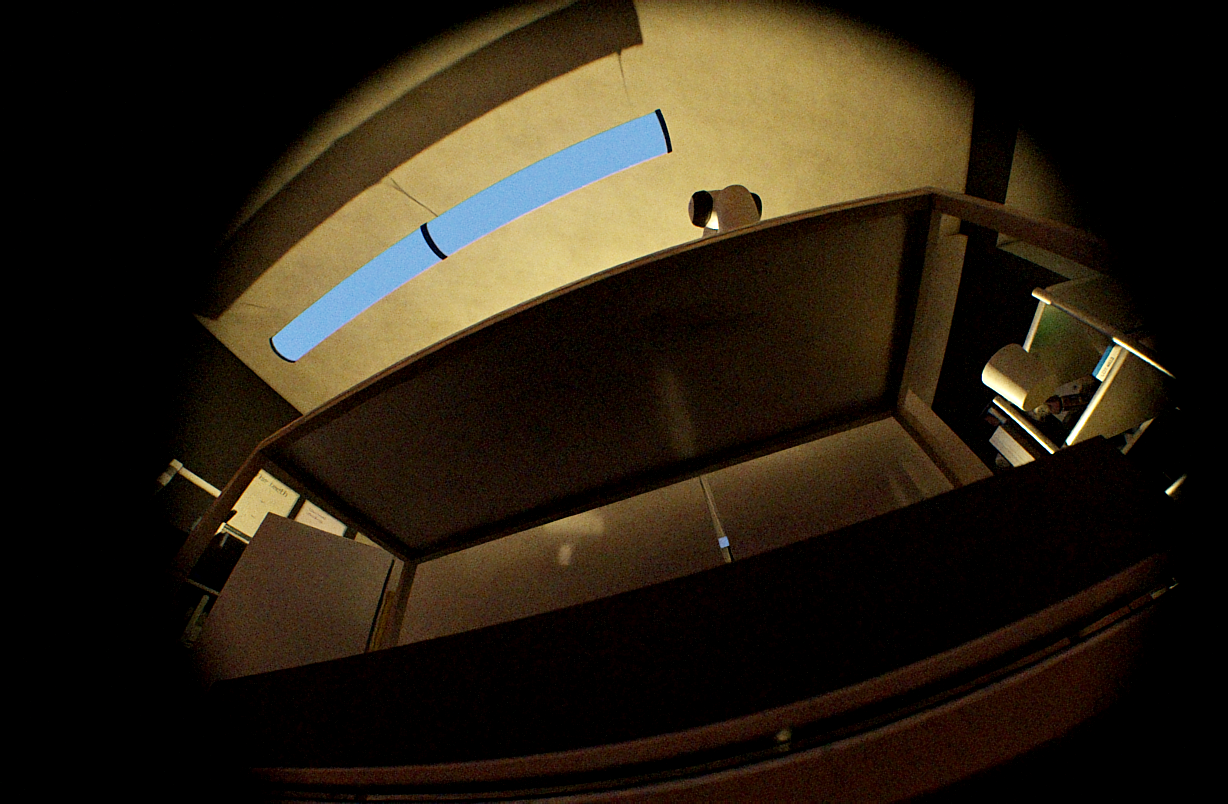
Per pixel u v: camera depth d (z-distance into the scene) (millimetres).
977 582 183
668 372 616
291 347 1990
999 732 90
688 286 509
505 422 631
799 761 103
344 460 615
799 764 103
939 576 192
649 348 576
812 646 191
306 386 2645
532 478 745
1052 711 87
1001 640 114
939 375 3665
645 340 564
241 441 2217
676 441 738
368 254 2080
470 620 873
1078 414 1670
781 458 874
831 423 755
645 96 1753
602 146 1622
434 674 240
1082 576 163
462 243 1863
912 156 2119
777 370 646
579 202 2162
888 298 562
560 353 555
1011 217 320
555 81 1619
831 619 197
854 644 185
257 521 2202
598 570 847
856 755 99
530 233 2249
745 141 2009
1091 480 193
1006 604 170
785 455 876
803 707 122
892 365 673
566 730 196
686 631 217
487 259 2314
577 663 221
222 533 1707
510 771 132
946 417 3803
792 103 1849
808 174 2197
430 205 1971
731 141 2002
